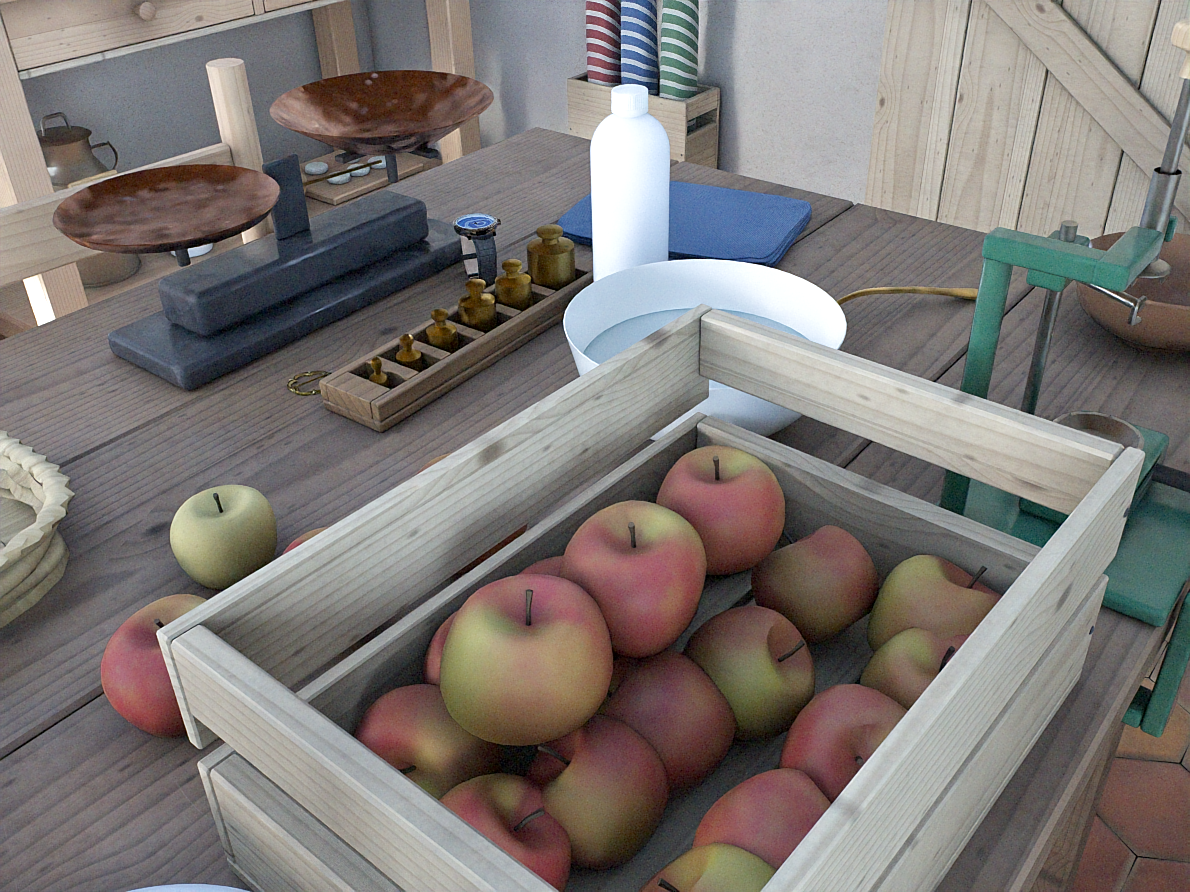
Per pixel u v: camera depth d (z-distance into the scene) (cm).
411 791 38.5
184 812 56.6
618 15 250.0
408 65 313.5
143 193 93.8
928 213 220.8
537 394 89.3
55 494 70.7
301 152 312.2
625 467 67.7
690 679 53.2
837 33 231.5
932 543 63.3
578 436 62.0
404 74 111.1
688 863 46.8
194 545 68.1
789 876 35.4
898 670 54.2
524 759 57.6
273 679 43.1
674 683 52.7
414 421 86.4
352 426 86.0
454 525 56.4
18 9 192.3
